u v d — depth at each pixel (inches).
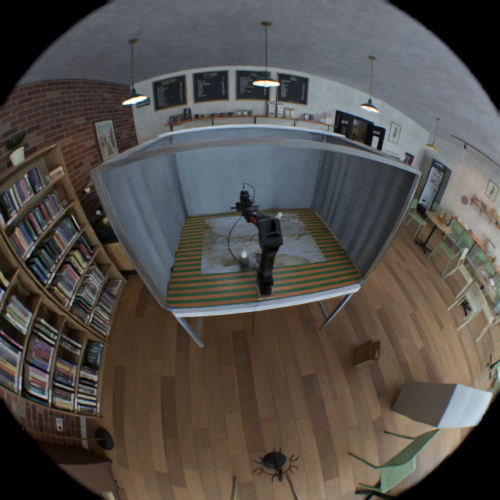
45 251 28.19
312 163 53.11
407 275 80.11
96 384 35.52
